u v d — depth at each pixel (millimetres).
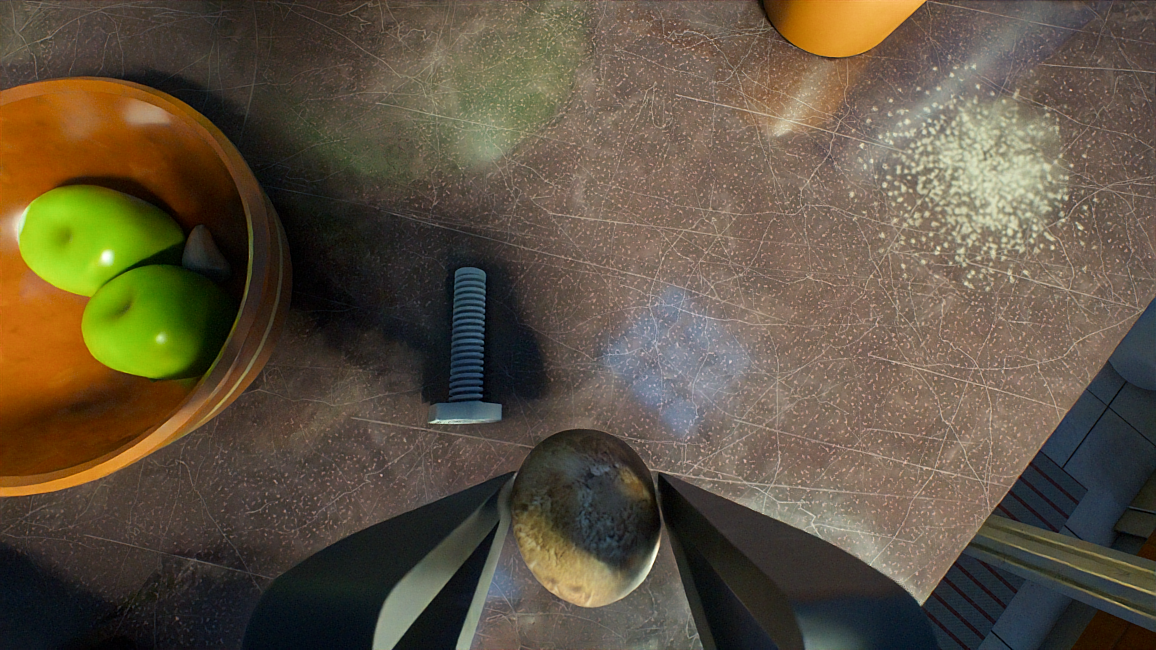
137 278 157
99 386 178
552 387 196
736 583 80
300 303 200
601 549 110
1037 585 992
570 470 118
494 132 214
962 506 190
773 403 195
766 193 211
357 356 197
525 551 115
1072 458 1036
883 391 197
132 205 169
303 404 193
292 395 194
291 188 209
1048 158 215
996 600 981
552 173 211
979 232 209
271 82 217
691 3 226
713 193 210
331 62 219
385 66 219
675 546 119
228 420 192
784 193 211
